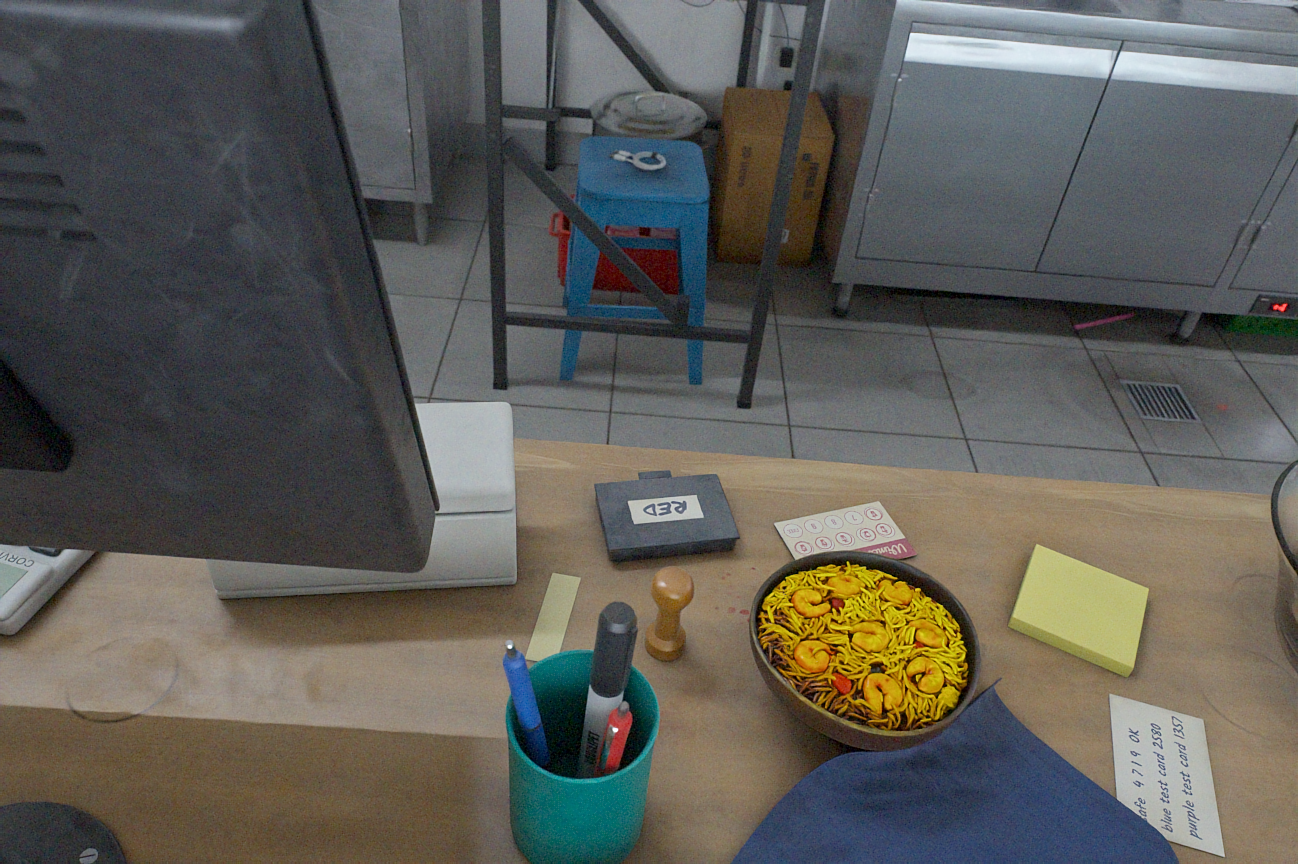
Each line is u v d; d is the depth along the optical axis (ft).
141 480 1.367
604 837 1.554
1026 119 7.103
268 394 1.162
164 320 1.048
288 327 1.048
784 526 2.281
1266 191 7.415
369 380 1.160
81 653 1.887
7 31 0.746
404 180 8.200
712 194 9.388
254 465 1.314
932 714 1.737
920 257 7.854
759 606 1.906
